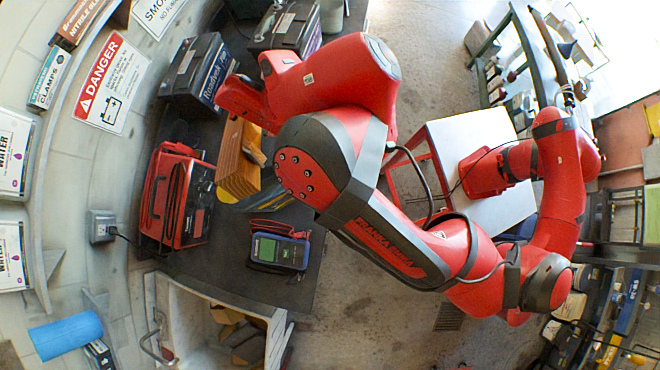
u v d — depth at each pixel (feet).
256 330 2.773
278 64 0.880
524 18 2.465
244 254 2.116
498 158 1.599
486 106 4.606
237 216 2.161
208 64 1.779
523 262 0.790
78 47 0.470
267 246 2.001
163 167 1.642
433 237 0.682
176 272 2.786
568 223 0.759
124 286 1.636
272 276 2.085
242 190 1.113
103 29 0.787
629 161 2.800
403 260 0.671
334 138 0.576
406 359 4.572
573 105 1.917
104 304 1.133
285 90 0.848
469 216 1.969
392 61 0.674
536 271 0.665
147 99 1.775
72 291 0.826
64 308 0.651
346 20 2.410
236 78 0.879
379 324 4.737
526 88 5.351
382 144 0.712
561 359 3.015
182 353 2.269
